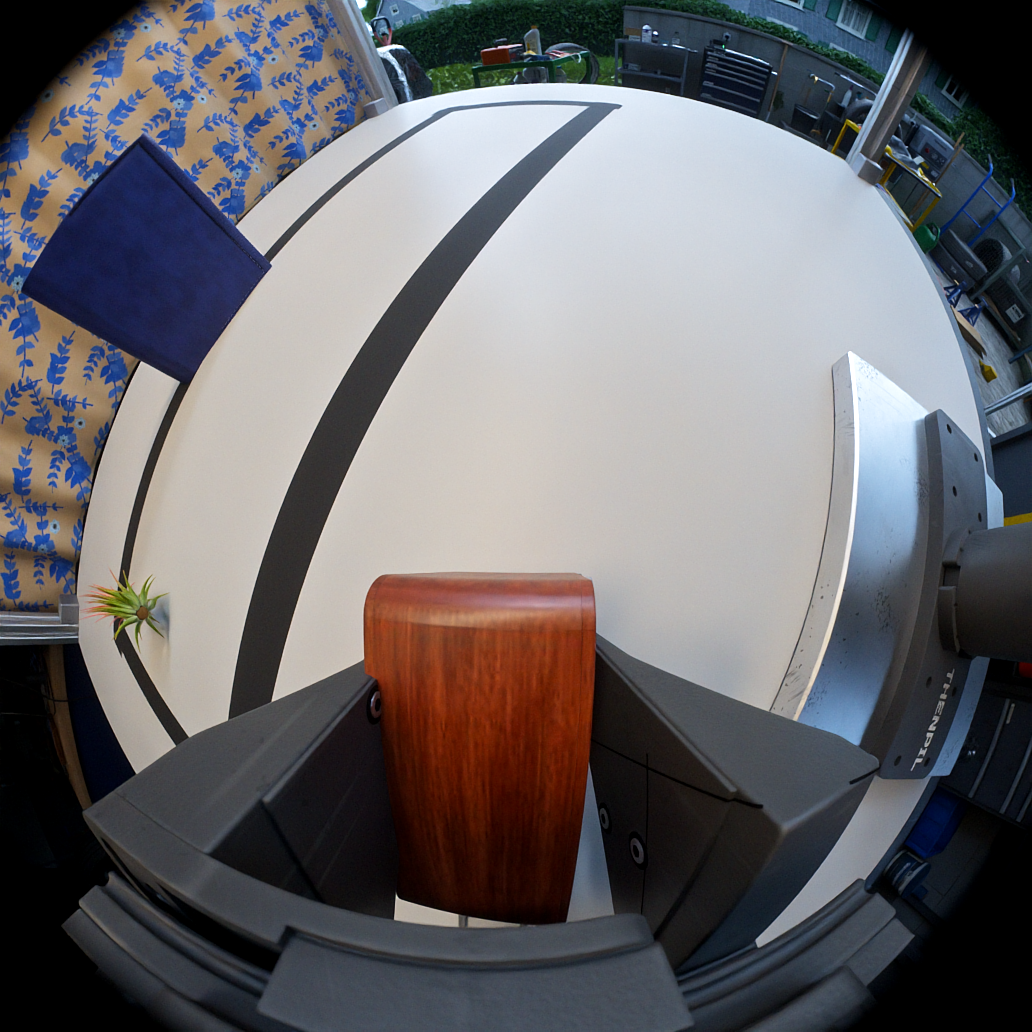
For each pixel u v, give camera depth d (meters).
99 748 0.245
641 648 0.109
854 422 0.091
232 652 0.139
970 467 0.059
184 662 0.146
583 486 0.124
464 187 0.183
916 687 0.054
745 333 0.124
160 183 0.071
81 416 0.203
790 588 0.101
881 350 0.106
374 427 0.146
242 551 0.149
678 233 0.143
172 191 0.084
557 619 0.052
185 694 0.142
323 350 0.165
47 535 0.171
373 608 0.057
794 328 0.120
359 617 0.130
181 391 0.202
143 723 0.148
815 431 0.110
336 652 0.128
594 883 0.086
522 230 0.160
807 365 0.115
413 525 0.133
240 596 0.144
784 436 0.113
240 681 0.135
